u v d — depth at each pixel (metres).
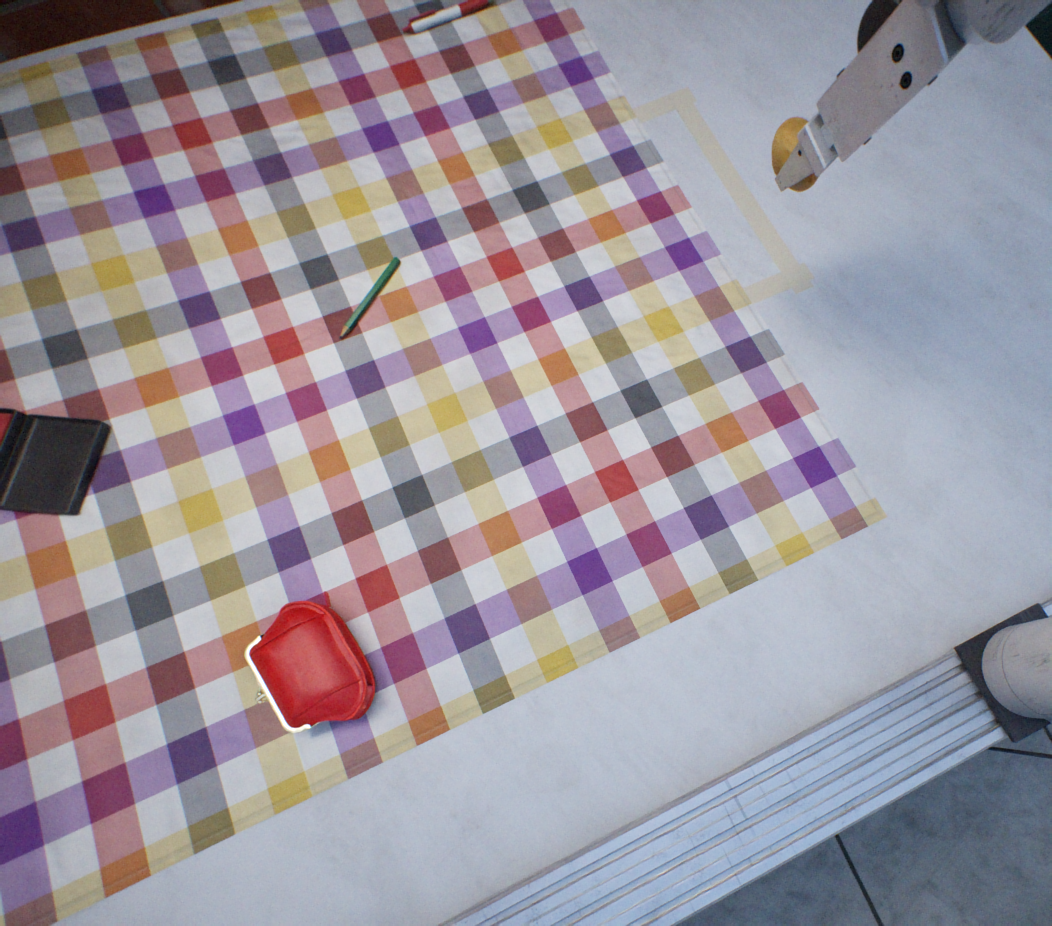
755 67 0.709
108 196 0.639
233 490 0.554
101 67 0.683
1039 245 0.645
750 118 0.689
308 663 0.474
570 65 0.704
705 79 0.704
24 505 0.543
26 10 0.720
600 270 0.628
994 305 0.624
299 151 0.662
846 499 0.560
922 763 0.473
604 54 0.711
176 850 0.472
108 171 0.647
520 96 0.690
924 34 0.322
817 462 0.571
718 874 0.445
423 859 0.472
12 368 0.583
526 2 0.727
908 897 1.150
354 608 0.525
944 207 0.658
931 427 0.584
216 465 0.561
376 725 0.499
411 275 0.623
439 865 0.471
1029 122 0.690
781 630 0.527
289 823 0.478
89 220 0.630
